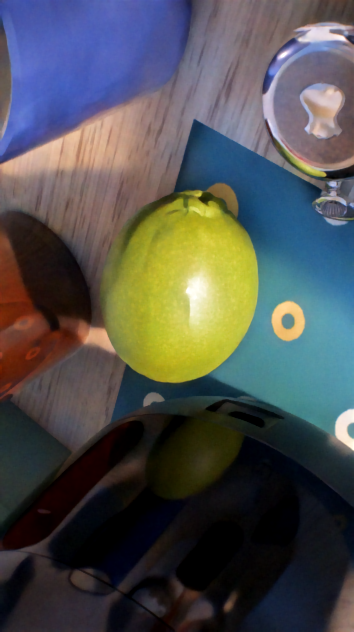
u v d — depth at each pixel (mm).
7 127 239
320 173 277
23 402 459
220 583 246
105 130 341
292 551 259
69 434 447
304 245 309
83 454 312
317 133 271
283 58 267
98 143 346
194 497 268
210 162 317
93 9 247
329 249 303
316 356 327
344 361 321
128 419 325
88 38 248
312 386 335
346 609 255
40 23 230
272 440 292
